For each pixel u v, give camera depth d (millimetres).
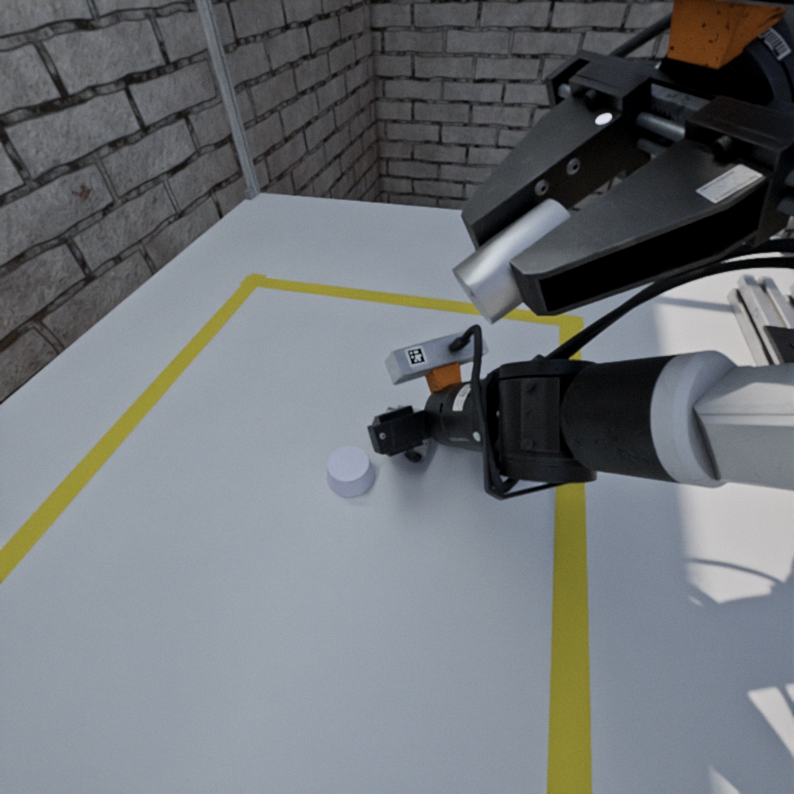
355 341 577
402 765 279
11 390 755
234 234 802
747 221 139
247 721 297
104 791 274
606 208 143
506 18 1761
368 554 377
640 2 1614
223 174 1176
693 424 159
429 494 415
